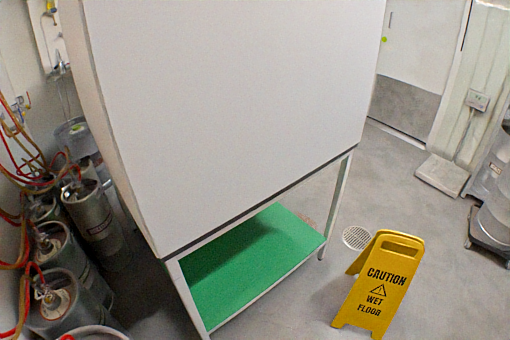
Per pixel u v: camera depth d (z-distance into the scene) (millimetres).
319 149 841
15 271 783
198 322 896
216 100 492
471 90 1882
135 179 451
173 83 416
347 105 836
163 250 581
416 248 904
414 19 2235
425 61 2342
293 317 1249
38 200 1056
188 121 472
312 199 1994
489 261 1404
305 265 1515
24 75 1529
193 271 1230
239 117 551
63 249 880
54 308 705
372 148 2620
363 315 1097
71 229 1202
